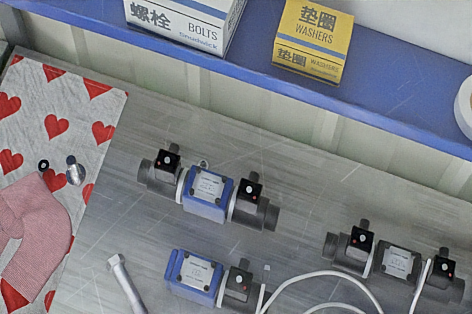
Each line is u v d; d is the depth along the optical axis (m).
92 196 1.019
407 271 0.937
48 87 1.089
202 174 0.985
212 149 1.056
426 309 0.967
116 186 1.027
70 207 1.010
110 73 1.179
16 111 1.070
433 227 1.017
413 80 0.760
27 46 1.137
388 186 1.041
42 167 1.034
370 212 1.023
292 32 0.731
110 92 1.088
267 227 0.979
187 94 1.129
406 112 0.744
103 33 0.772
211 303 0.935
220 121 1.075
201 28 0.720
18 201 0.987
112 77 1.100
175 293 0.956
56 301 0.955
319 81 0.755
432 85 0.759
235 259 0.989
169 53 0.759
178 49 0.747
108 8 0.785
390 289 0.965
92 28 0.770
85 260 0.980
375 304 0.965
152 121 1.071
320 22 0.737
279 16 0.788
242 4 0.772
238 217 0.976
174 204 1.019
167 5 0.715
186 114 1.078
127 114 1.075
